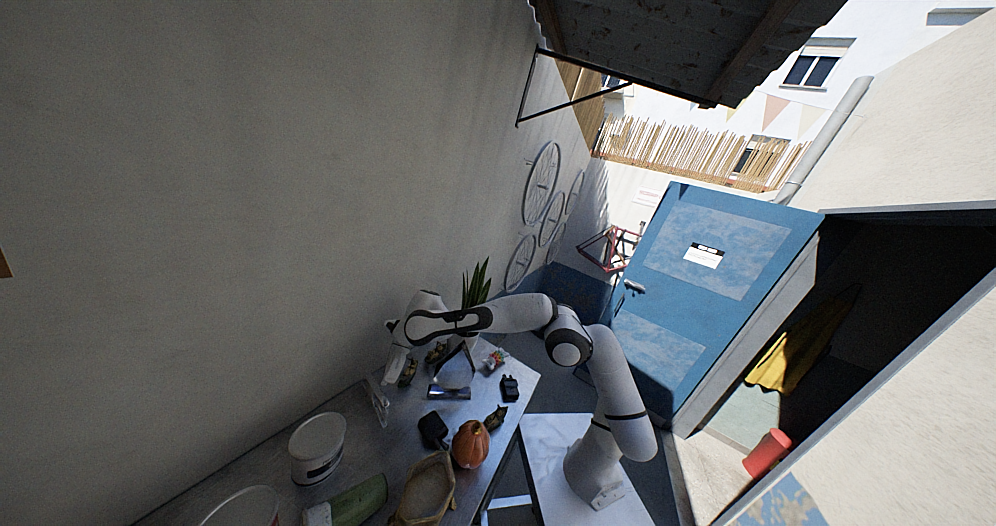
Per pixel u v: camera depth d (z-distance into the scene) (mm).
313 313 575
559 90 1298
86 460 355
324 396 709
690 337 1837
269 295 478
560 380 2269
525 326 608
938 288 1455
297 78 389
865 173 1271
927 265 1458
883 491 743
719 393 1846
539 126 1259
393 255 725
